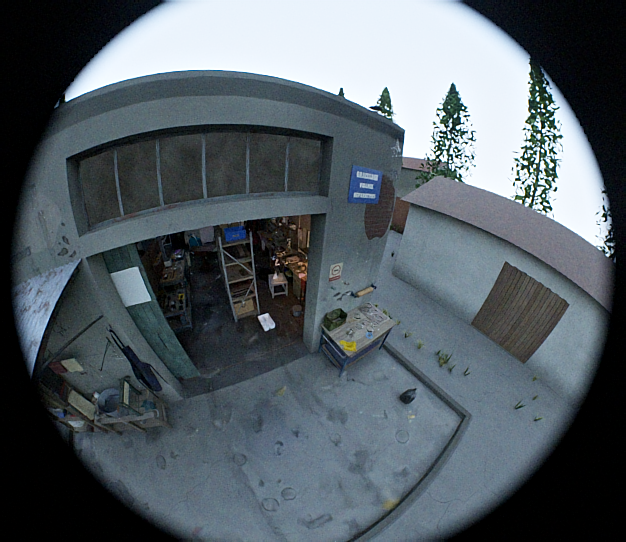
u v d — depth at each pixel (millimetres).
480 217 3384
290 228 4893
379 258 3040
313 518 799
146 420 1338
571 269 1283
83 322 826
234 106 996
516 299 2649
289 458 1577
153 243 3302
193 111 852
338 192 1948
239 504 852
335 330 2816
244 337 3424
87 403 764
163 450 1162
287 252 4625
